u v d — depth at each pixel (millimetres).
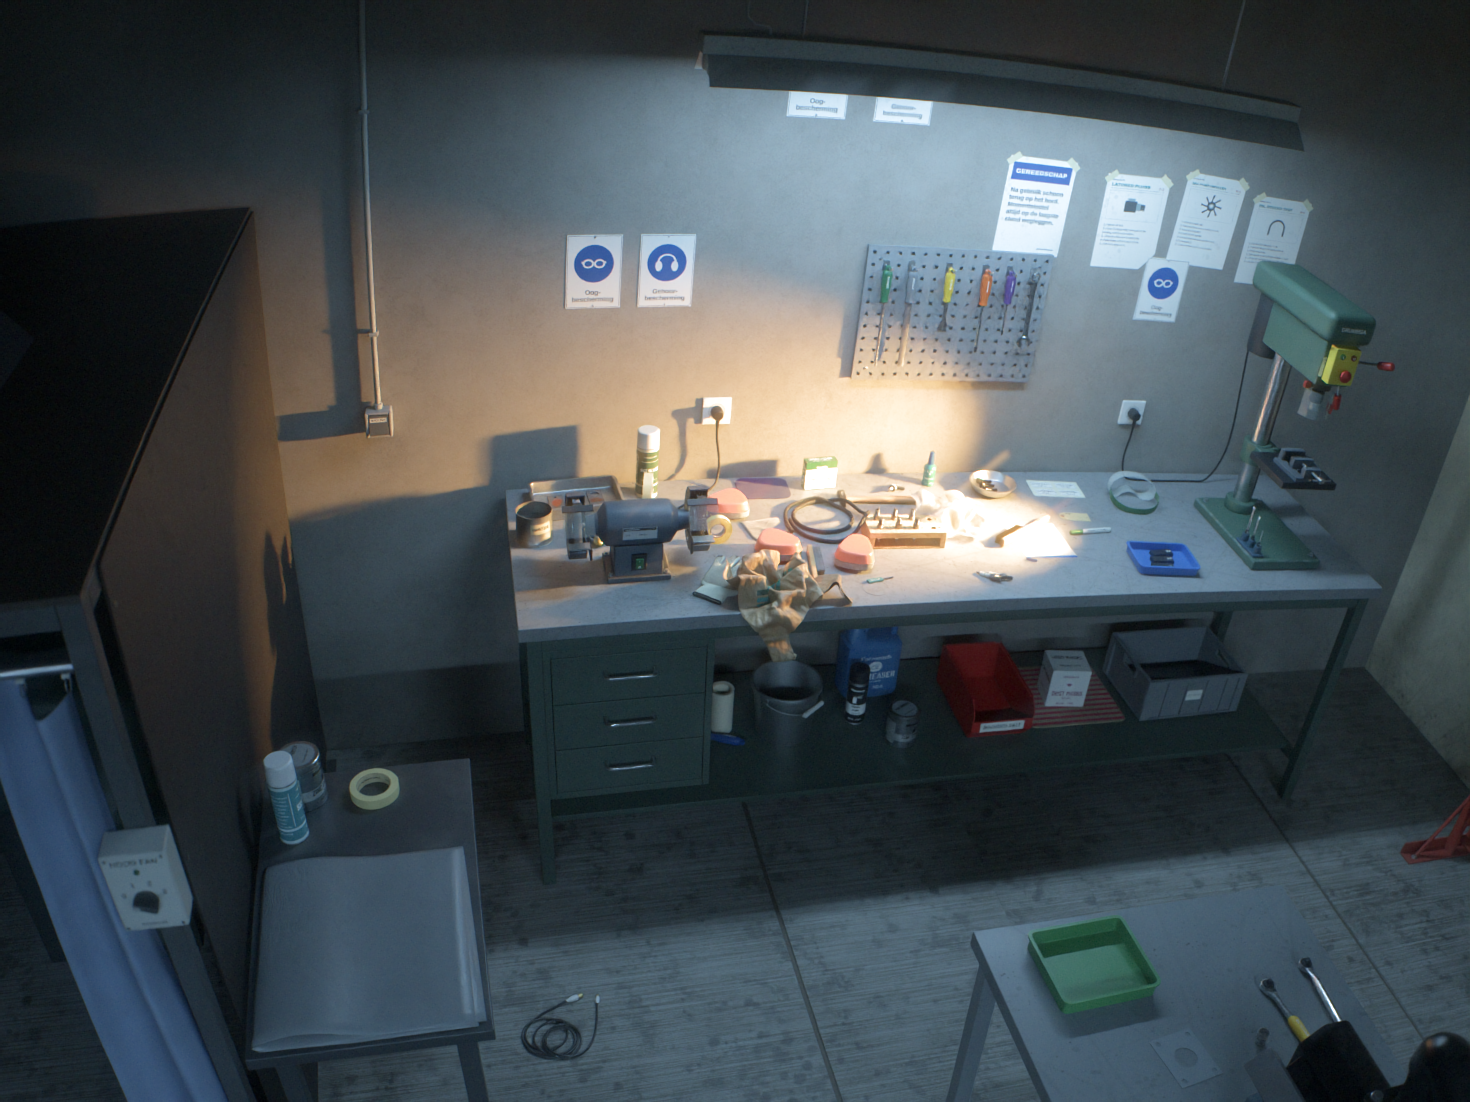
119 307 2142
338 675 3717
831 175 3254
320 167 2735
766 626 3229
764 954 3607
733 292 3391
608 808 3653
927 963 3694
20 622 1438
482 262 3069
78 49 2307
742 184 3186
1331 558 4078
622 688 3292
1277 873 4263
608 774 3462
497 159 2901
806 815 4066
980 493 3925
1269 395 3858
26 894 2776
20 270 2243
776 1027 3422
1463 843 4468
